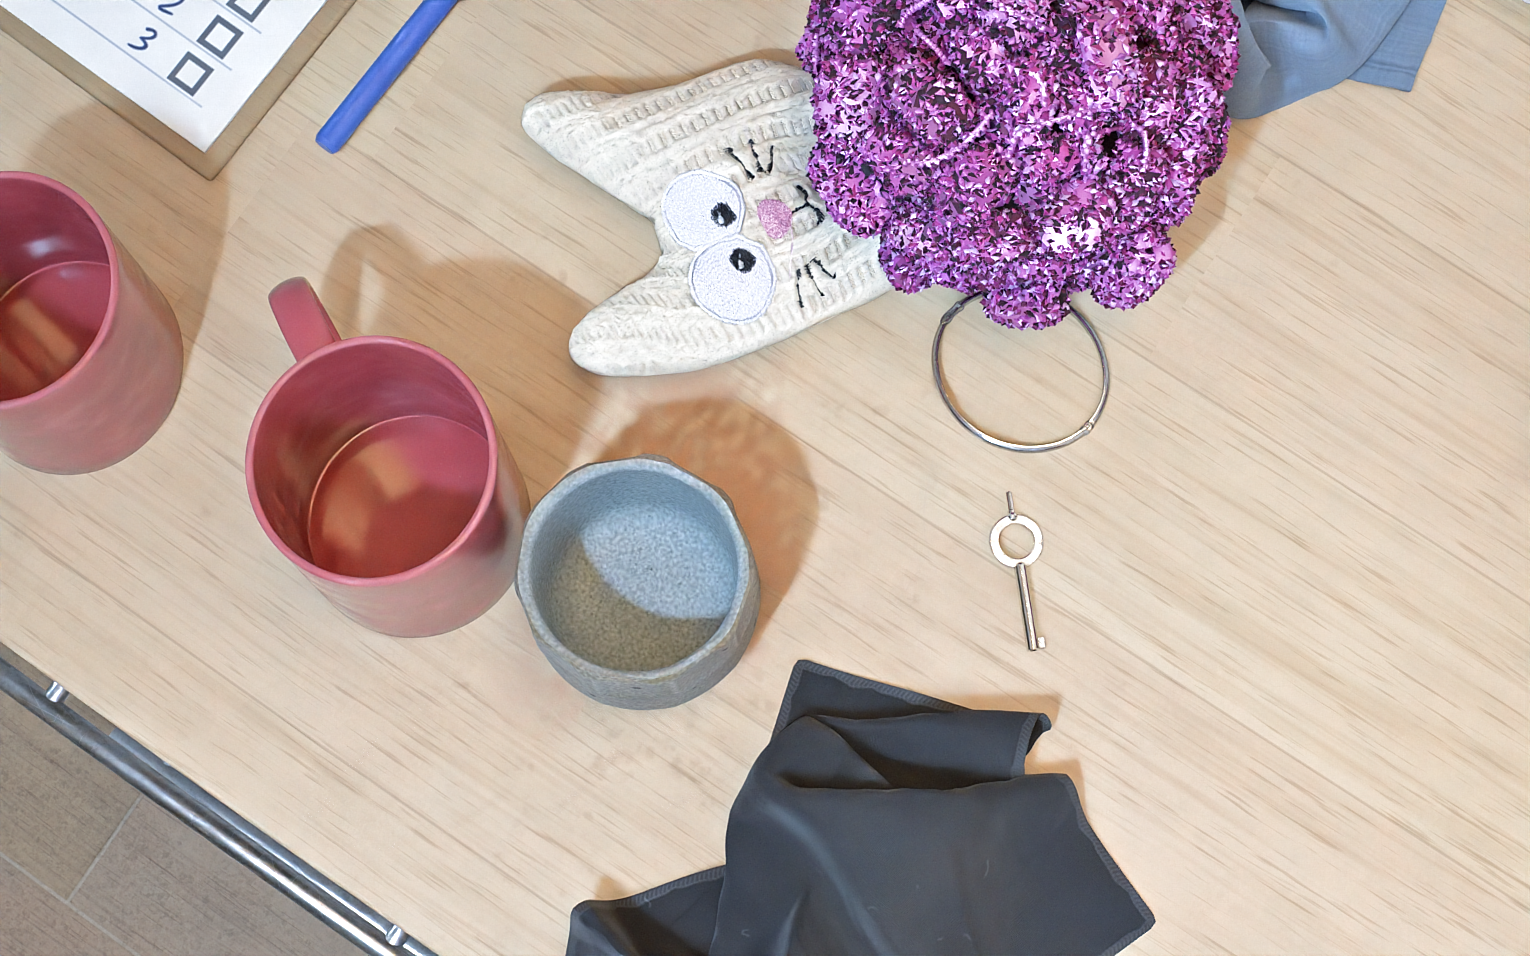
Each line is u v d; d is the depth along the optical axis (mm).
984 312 1038
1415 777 995
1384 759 997
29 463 1013
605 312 1010
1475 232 1044
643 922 983
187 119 1054
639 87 1061
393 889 989
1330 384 1031
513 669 1008
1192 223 1046
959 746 982
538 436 1029
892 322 1038
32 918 1877
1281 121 1055
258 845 1073
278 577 1017
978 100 929
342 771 1000
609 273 1043
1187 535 1018
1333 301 1038
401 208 1050
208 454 1028
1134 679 1005
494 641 1011
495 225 1048
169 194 1053
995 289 977
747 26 1066
